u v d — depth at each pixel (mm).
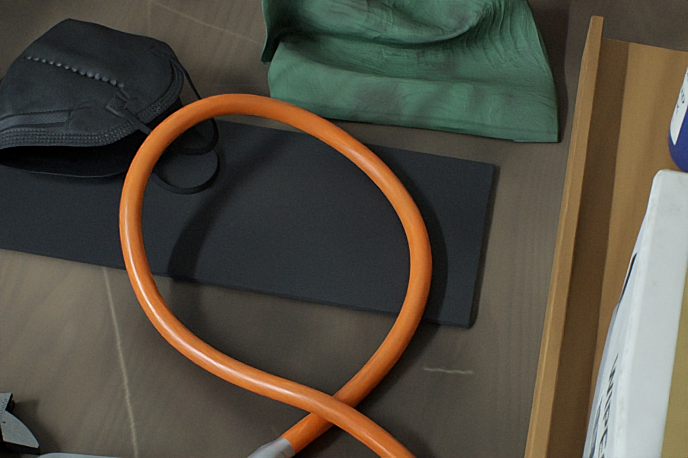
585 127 581
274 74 899
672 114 605
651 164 585
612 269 549
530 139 905
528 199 875
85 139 830
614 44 631
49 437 753
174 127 821
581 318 533
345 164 882
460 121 905
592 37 616
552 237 856
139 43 872
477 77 931
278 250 836
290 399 749
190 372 783
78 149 877
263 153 885
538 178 887
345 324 809
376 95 901
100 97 840
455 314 811
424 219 856
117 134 832
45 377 777
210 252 833
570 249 539
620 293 541
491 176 880
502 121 904
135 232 796
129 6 974
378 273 828
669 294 435
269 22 909
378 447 736
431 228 851
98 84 844
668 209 458
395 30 921
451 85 902
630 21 985
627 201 572
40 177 865
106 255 828
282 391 750
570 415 505
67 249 830
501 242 852
